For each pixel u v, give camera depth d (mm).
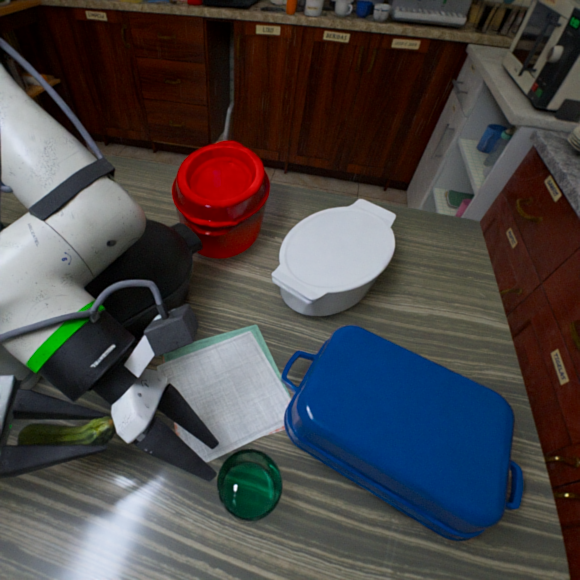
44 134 363
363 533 438
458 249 803
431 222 869
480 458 396
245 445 508
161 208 883
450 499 370
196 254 773
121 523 441
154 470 483
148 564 414
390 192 2261
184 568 412
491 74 1210
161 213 869
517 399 561
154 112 2273
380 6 1623
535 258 866
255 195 683
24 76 2013
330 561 419
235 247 738
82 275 385
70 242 363
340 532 439
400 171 2140
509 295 940
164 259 550
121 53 2046
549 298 786
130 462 489
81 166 378
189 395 553
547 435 706
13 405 377
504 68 1265
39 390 557
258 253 778
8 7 1660
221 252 738
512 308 914
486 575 411
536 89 990
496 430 417
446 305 690
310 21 1670
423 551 426
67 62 2189
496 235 1085
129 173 992
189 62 1977
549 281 798
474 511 362
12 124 351
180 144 2429
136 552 421
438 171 1599
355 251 654
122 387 378
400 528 442
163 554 421
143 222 433
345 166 2198
